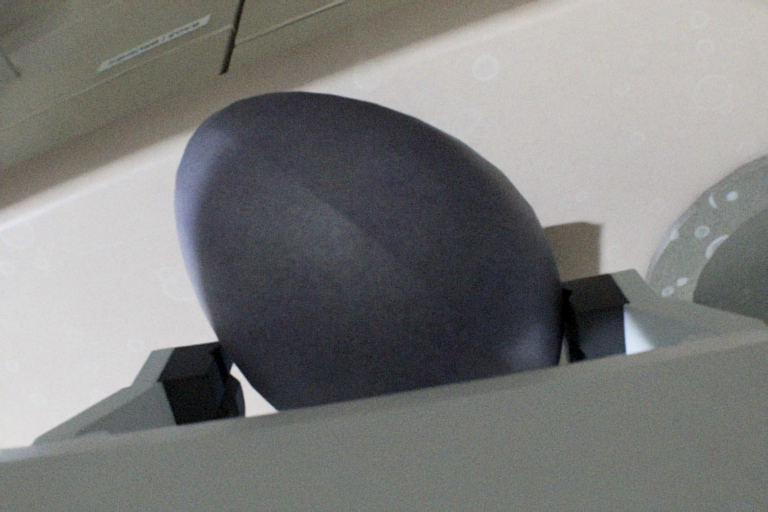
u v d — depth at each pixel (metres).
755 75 0.232
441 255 0.117
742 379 0.085
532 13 0.219
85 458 0.095
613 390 0.088
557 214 0.265
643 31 0.221
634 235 0.273
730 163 0.254
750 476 0.069
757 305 0.506
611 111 0.239
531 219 0.132
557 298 0.133
